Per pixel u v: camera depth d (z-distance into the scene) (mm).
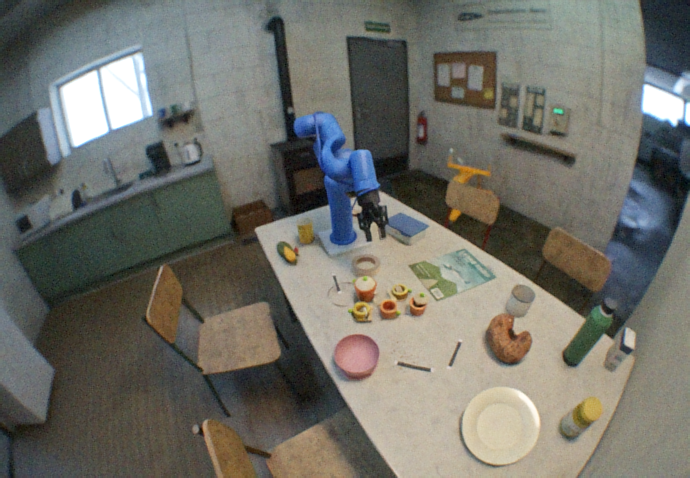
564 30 1372
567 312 671
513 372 555
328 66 2783
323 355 696
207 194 2284
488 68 2362
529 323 679
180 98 2195
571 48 1412
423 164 4015
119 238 1978
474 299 811
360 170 808
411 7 2807
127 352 1430
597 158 1635
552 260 978
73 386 1051
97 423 883
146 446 868
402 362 645
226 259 2409
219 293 1999
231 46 2191
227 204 2971
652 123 4293
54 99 1423
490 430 434
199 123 2416
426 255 1047
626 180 1400
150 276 2231
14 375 578
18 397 514
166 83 2047
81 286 1929
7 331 679
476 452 388
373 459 623
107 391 1113
